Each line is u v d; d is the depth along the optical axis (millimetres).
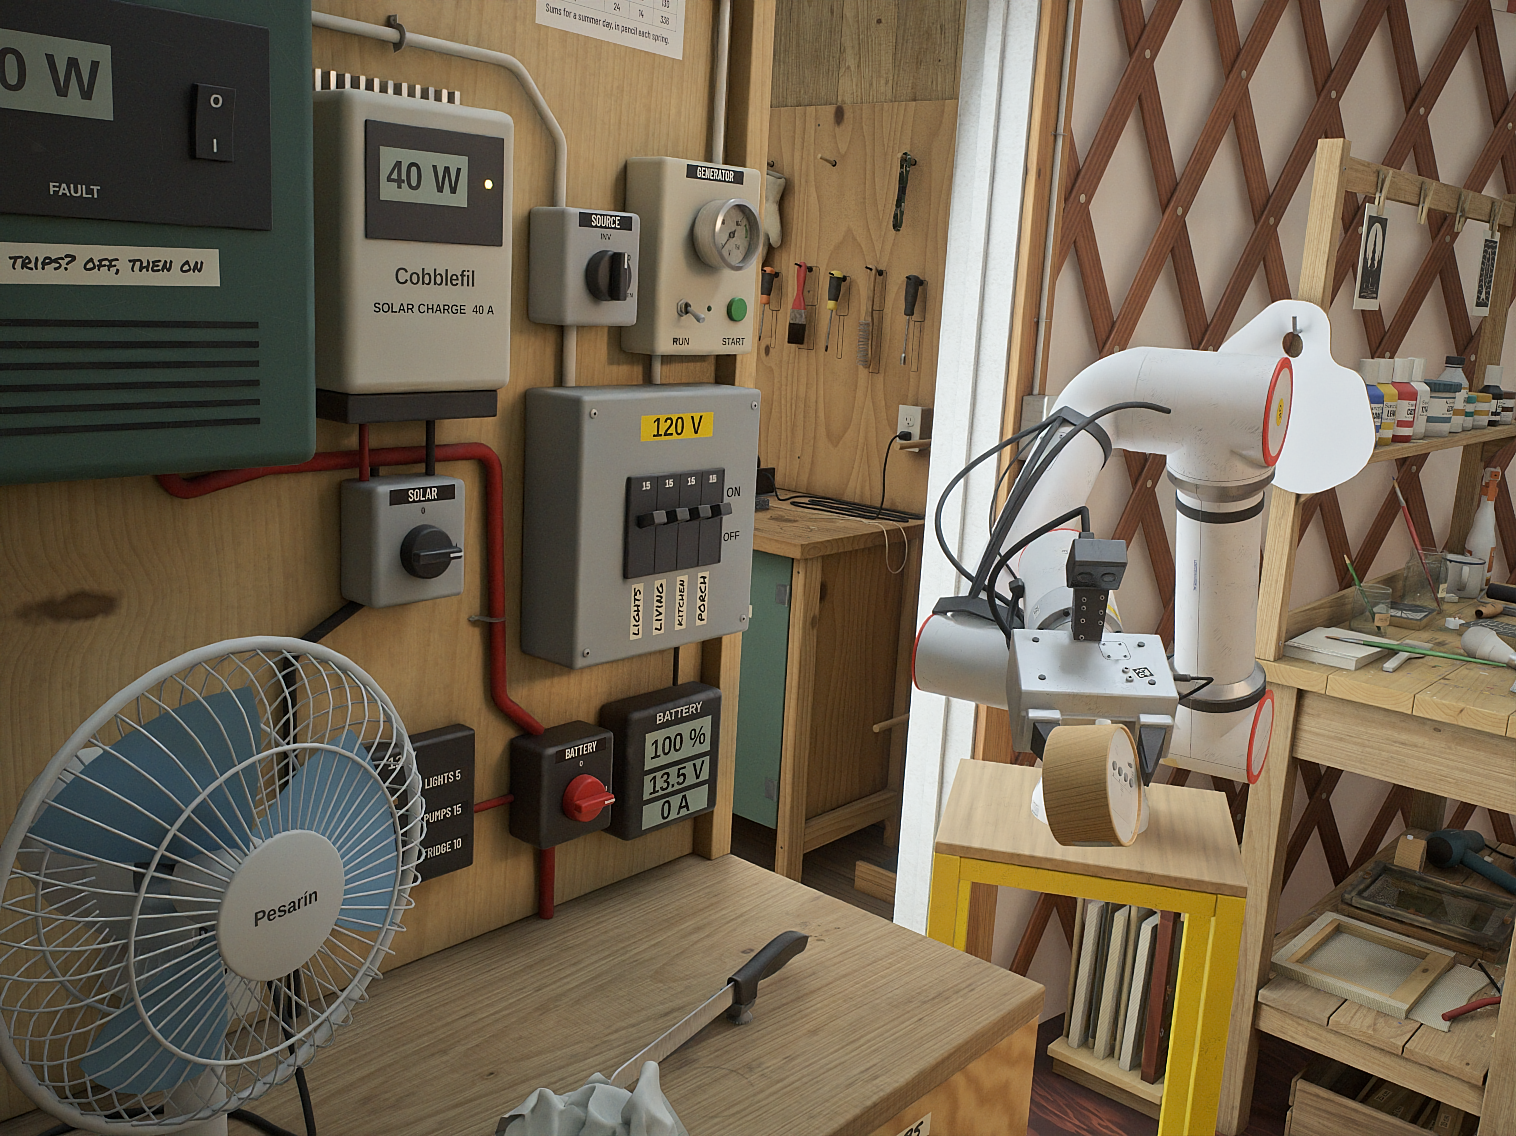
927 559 2465
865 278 3699
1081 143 2473
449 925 1229
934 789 2502
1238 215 2812
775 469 3986
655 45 1229
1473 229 3220
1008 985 1224
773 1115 1016
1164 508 2850
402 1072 1044
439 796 1164
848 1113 1024
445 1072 1047
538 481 1187
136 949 776
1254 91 2768
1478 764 2206
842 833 3562
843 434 3809
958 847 1695
